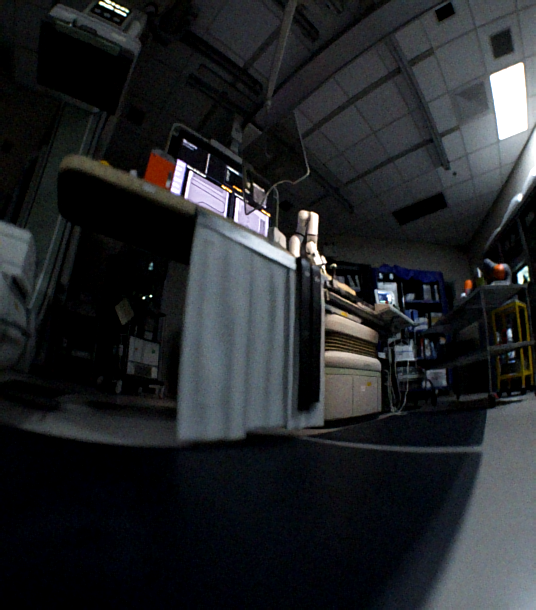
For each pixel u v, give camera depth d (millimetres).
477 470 457
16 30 1261
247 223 2739
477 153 2930
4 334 525
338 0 1644
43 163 1335
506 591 108
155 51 2165
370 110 2824
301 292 1330
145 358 2935
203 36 2089
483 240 4406
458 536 242
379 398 1994
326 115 3004
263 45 2206
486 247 3331
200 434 865
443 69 2037
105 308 4017
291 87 2388
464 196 3853
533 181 1859
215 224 1050
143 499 369
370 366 1915
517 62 1493
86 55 877
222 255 1068
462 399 2943
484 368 4490
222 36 2111
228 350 1012
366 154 3514
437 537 251
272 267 1261
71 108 1325
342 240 5591
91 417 1002
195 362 904
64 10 669
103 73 1004
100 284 3415
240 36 2121
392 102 2644
